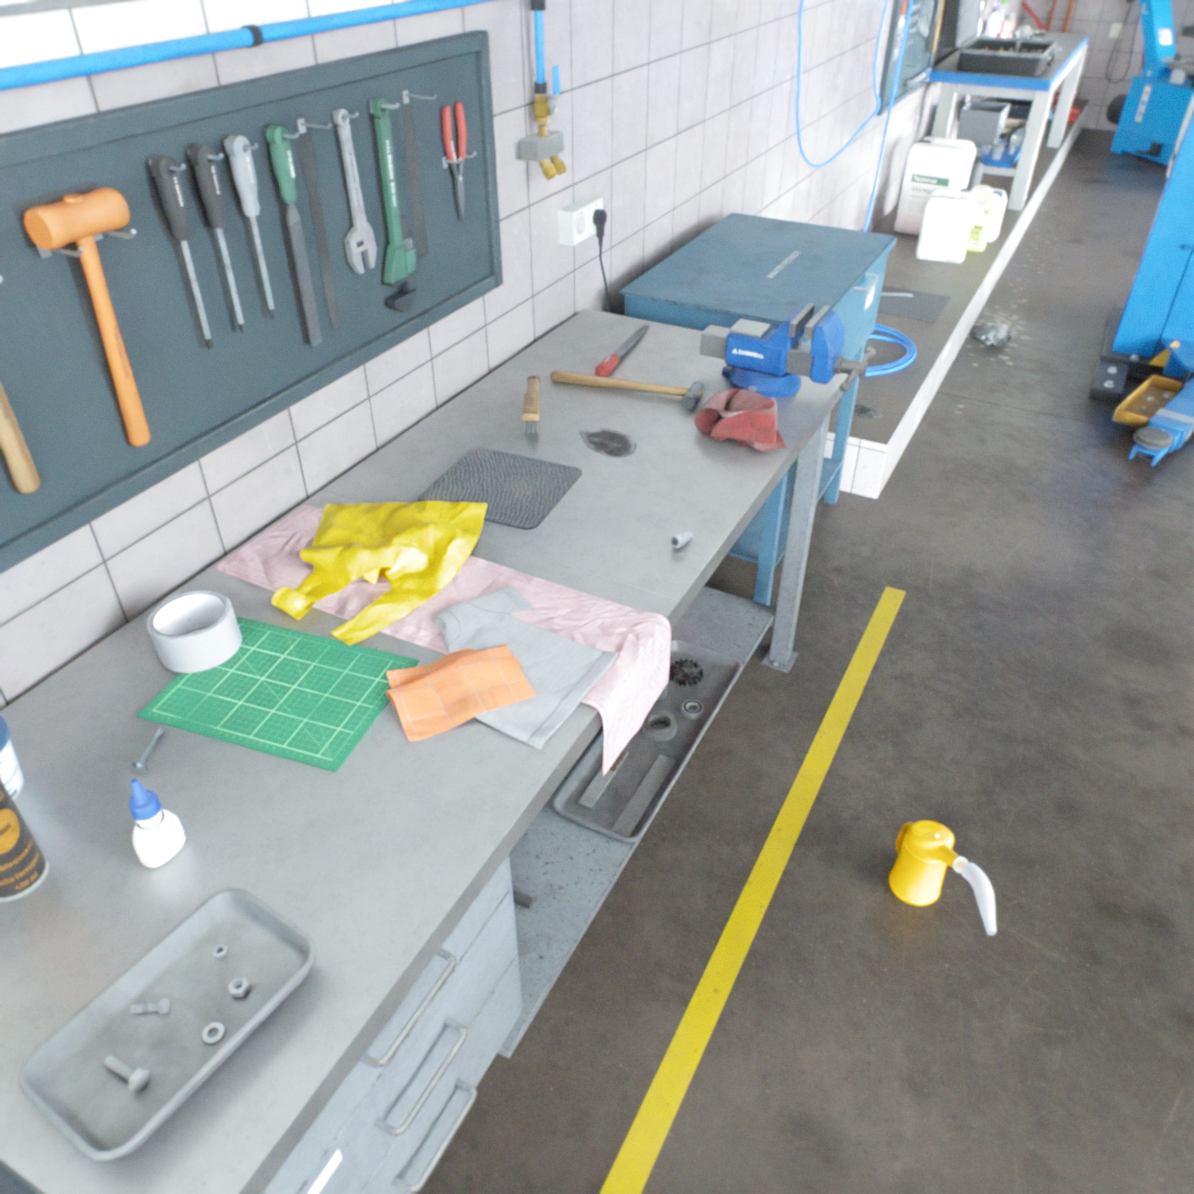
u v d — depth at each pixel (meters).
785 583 2.503
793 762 2.379
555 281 2.290
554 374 2.061
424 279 1.815
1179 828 2.219
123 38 1.177
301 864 1.073
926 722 2.492
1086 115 8.115
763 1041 1.814
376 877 1.060
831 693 2.578
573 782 2.084
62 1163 0.826
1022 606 2.883
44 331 1.177
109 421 1.294
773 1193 1.607
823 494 3.394
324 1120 0.999
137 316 1.287
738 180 3.182
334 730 1.236
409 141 1.668
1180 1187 1.616
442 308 1.868
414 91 1.644
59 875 1.061
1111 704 2.547
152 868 1.069
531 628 1.398
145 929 1.007
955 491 3.412
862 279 2.563
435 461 1.799
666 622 1.421
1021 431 3.776
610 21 2.179
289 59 1.410
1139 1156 1.655
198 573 1.537
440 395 1.998
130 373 1.272
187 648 1.298
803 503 2.347
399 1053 1.118
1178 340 4.086
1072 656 2.701
